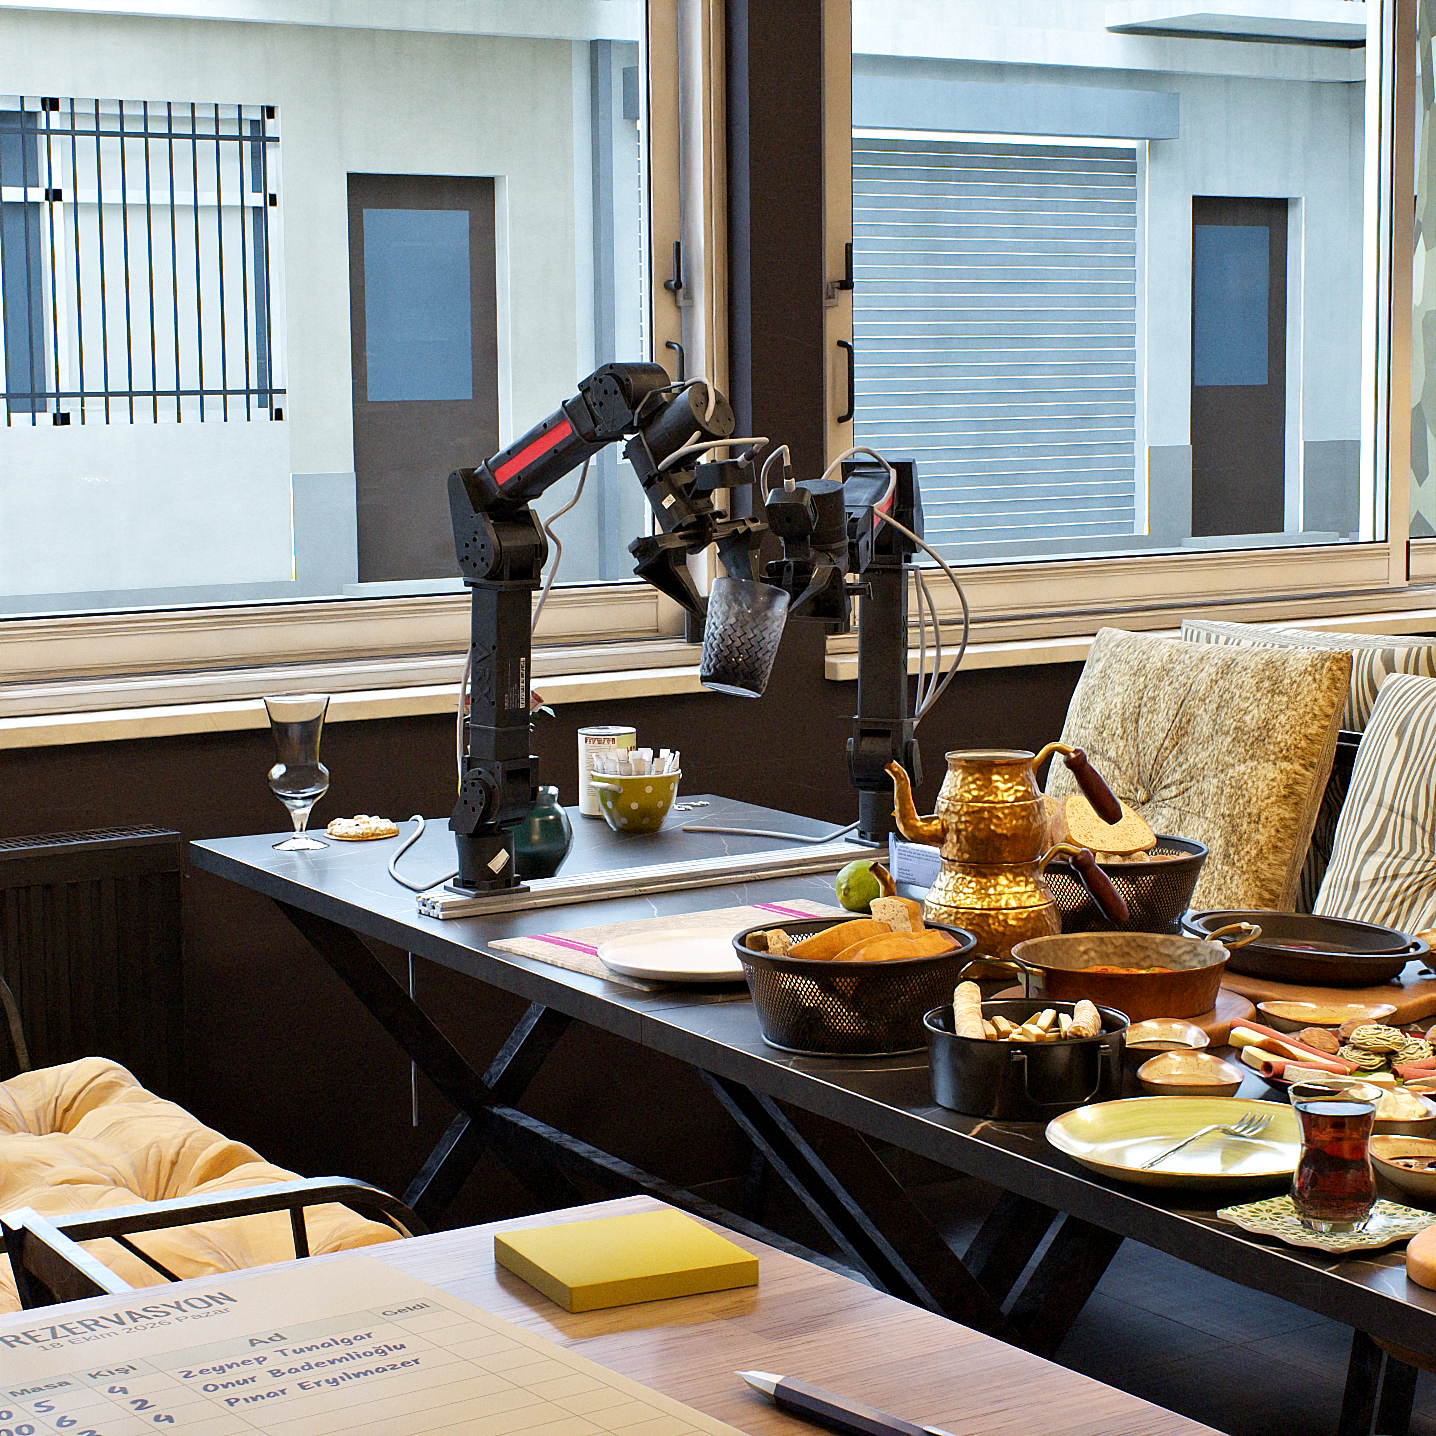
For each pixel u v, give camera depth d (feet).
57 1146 11.081
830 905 11.027
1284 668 13.681
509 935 10.517
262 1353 3.313
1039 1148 7.630
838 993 8.547
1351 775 14.403
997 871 9.647
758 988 8.769
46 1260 6.195
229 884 13.958
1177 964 9.212
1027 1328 9.800
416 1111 13.414
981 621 16.582
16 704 13.525
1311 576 17.848
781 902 11.020
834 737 15.774
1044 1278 9.887
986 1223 10.263
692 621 15.415
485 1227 3.948
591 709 14.945
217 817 13.895
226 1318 3.436
